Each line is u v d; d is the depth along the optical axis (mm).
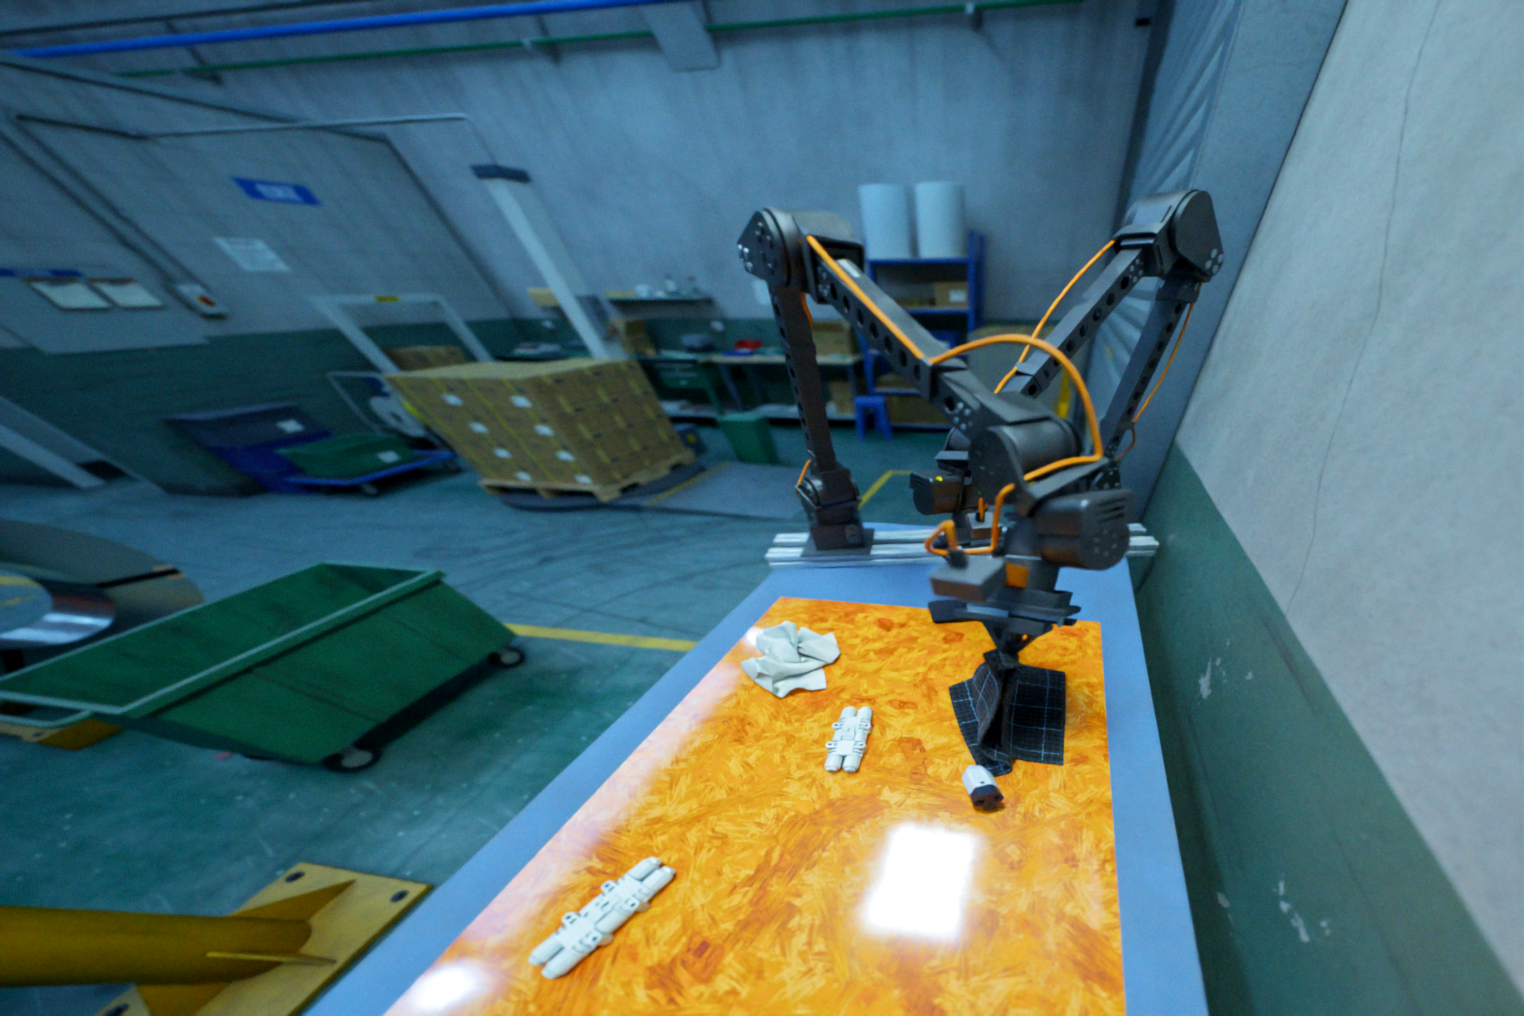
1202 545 728
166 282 3153
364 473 3552
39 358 2801
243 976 1059
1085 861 451
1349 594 378
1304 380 502
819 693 639
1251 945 433
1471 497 284
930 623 770
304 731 1375
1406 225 381
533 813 498
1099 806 499
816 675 666
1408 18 423
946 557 727
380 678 1521
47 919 825
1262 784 458
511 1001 365
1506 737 242
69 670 1247
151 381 3157
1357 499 387
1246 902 452
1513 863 230
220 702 1220
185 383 3280
